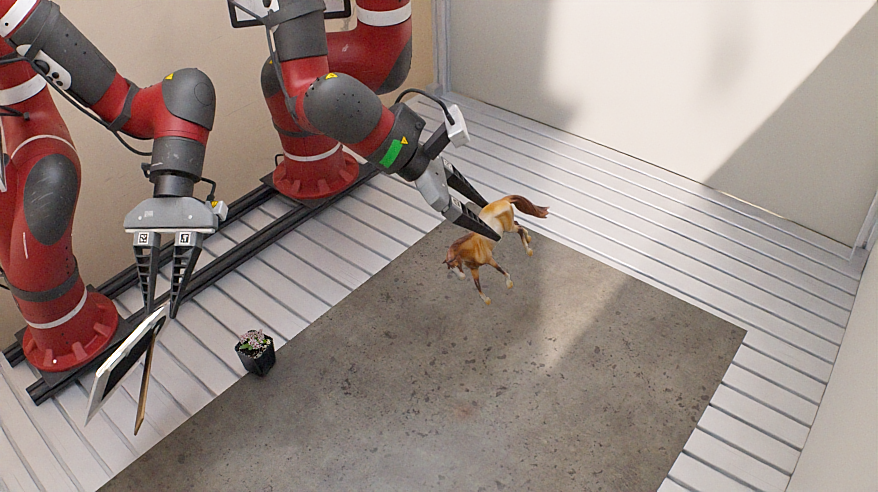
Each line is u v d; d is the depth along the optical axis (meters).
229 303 1.260
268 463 0.974
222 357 1.150
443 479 0.950
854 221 1.301
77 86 0.913
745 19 1.256
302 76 1.031
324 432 1.021
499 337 1.175
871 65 1.110
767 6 1.207
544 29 1.620
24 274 0.967
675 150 1.548
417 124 0.992
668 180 1.556
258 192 1.506
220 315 1.234
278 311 1.241
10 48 0.950
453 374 1.111
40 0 0.831
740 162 1.441
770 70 1.276
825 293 1.224
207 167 1.797
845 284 1.241
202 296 1.277
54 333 1.056
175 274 0.896
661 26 1.401
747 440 0.969
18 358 1.122
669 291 1.253
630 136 1.618
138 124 0.981
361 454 0.988
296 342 1.176
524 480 0.943
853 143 1.220
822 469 0.681
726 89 1.373
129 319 1.184
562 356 1.134
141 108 0.964
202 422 1.034
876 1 1.038
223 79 1.717
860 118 1.182
